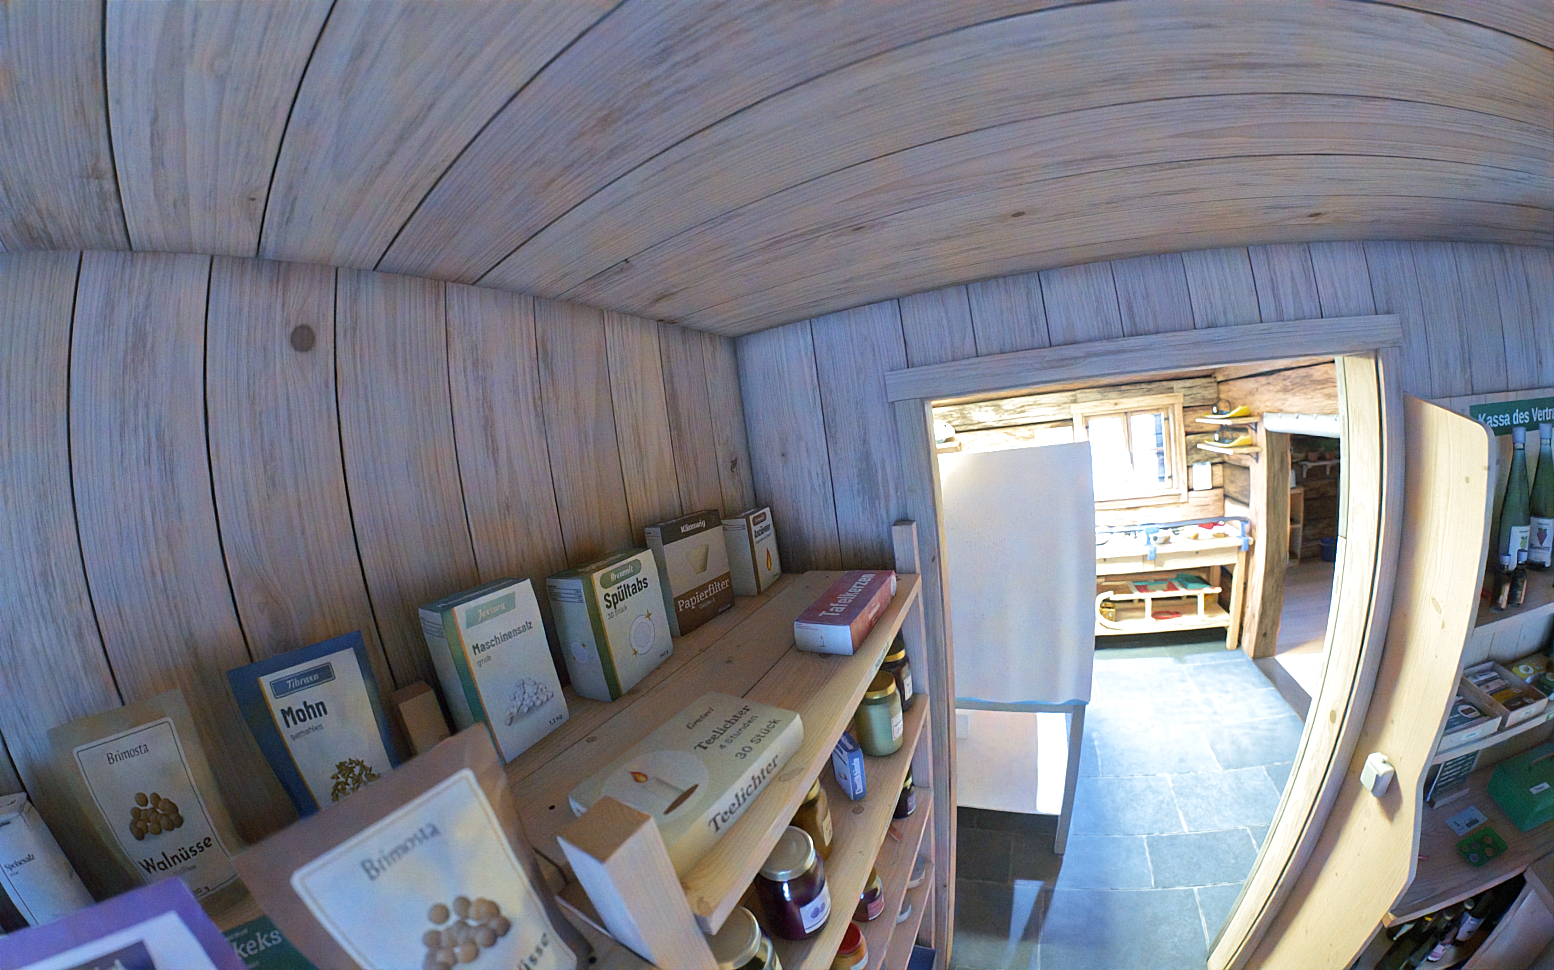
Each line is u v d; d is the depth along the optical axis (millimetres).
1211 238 552
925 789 896
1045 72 248
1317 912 405
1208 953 728
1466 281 322
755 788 326
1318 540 3135
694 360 896
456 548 439
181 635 164
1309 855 520
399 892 101
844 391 943
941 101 291
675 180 367
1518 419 273
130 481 137
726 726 386
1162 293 655
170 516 170
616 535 673
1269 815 1125
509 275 475
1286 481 2040
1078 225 540
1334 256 483
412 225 309
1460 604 294
